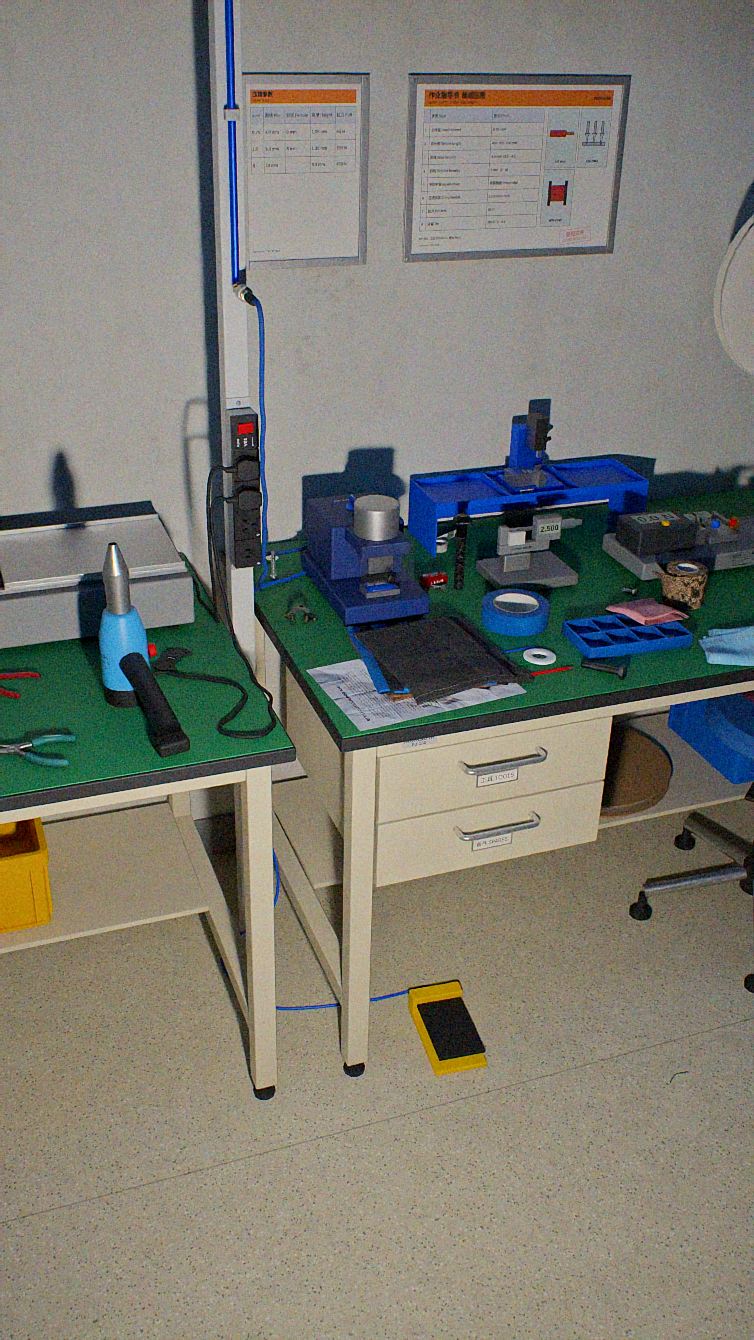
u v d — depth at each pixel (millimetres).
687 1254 1989
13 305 2191
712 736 2873
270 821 1966
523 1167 2131
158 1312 1879
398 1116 2222
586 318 2590
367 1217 2037
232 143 1862
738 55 2442
